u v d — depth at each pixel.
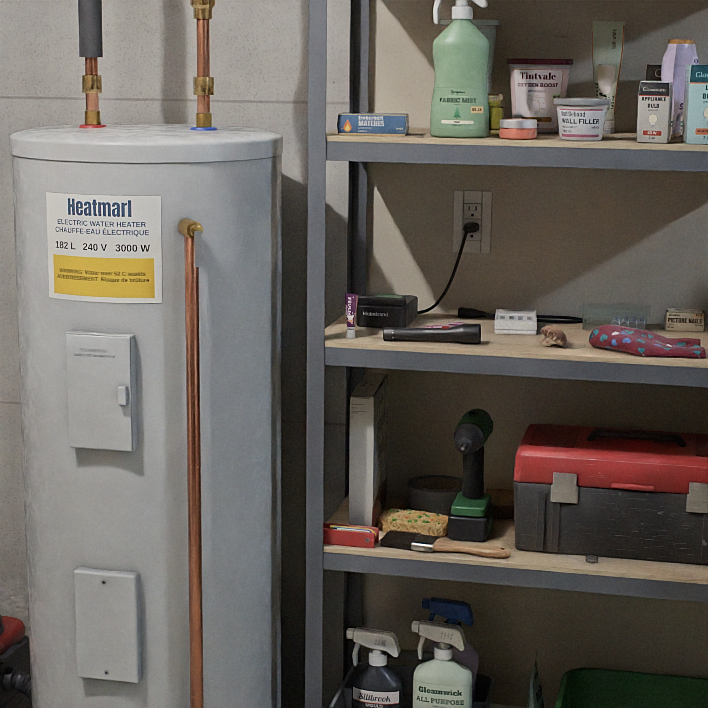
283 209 2.797
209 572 2.483
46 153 2.349
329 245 2.792
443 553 2.526
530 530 2.529
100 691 2.504
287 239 2.807
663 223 2.652
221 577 2.499
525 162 2.344
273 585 2.624
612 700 2.787
